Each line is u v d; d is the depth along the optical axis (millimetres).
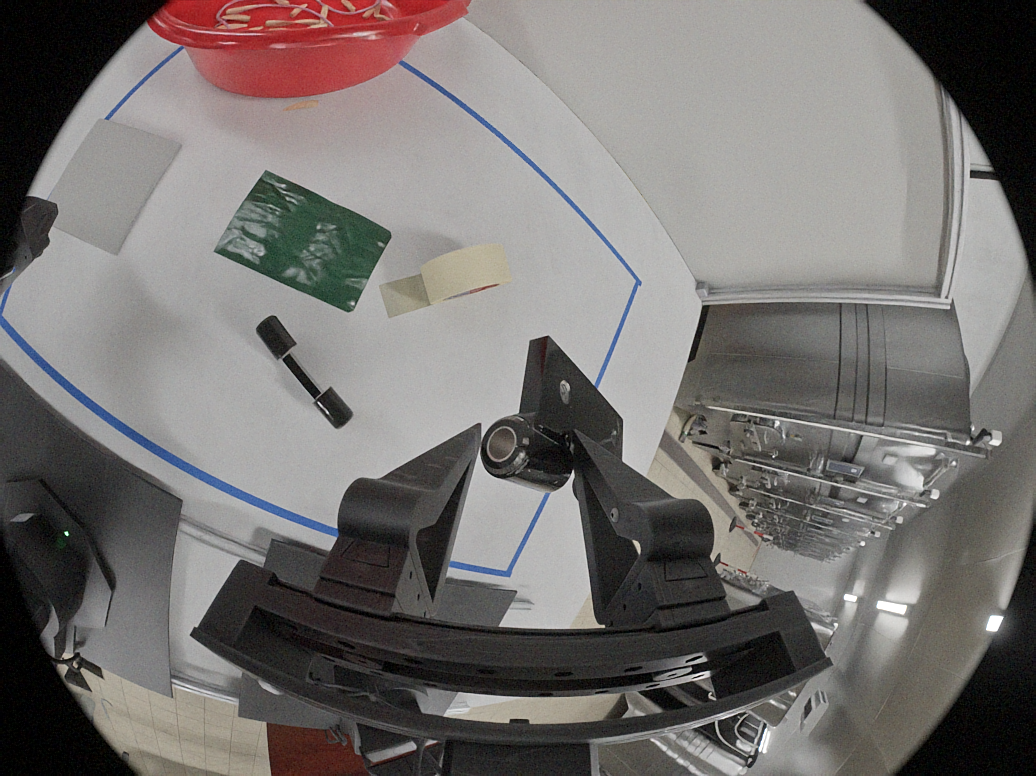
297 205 245
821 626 1953
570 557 562
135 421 176
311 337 286
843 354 1138
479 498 430
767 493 2635
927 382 699
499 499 449
